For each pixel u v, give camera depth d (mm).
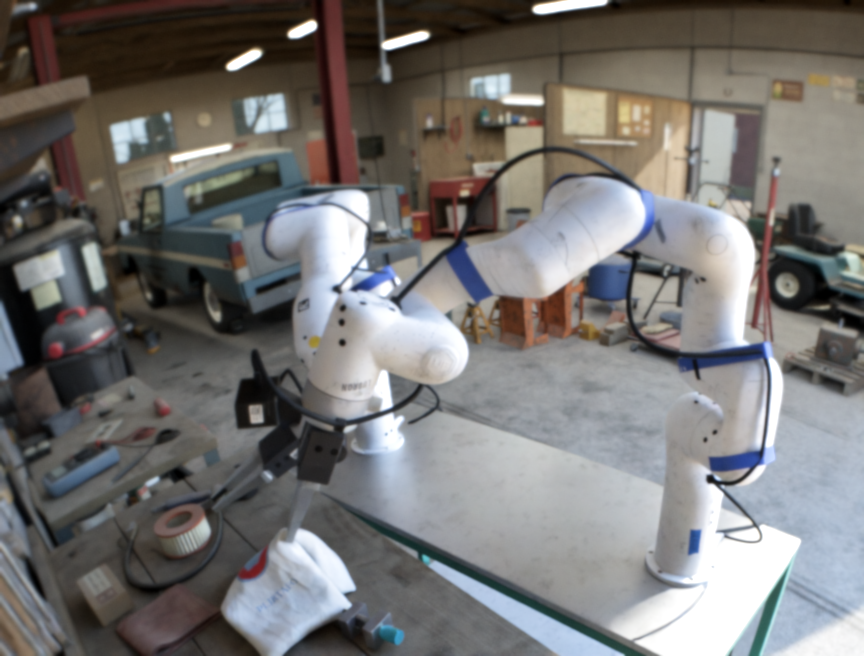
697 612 980
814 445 3034
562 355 3906
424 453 1361
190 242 4136
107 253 6536
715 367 734
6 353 1479
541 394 3419
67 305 1865
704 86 6463
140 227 4983
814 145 6095
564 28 7017
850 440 3105
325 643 783
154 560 924
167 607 828
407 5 7097
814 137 6023
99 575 841
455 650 774
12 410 579
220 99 7951
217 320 4768
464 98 6891
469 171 7725
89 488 1083
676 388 3513
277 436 917
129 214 8134
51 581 783
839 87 5363
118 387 1531
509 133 6030
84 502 1042
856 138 5677
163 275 5015
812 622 2067
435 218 7847
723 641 933
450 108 6847
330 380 588
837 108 5569
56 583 832
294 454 906
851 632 2031
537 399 3367
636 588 1022
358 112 9974
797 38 5232
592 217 572
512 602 1667
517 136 5980
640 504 1203
